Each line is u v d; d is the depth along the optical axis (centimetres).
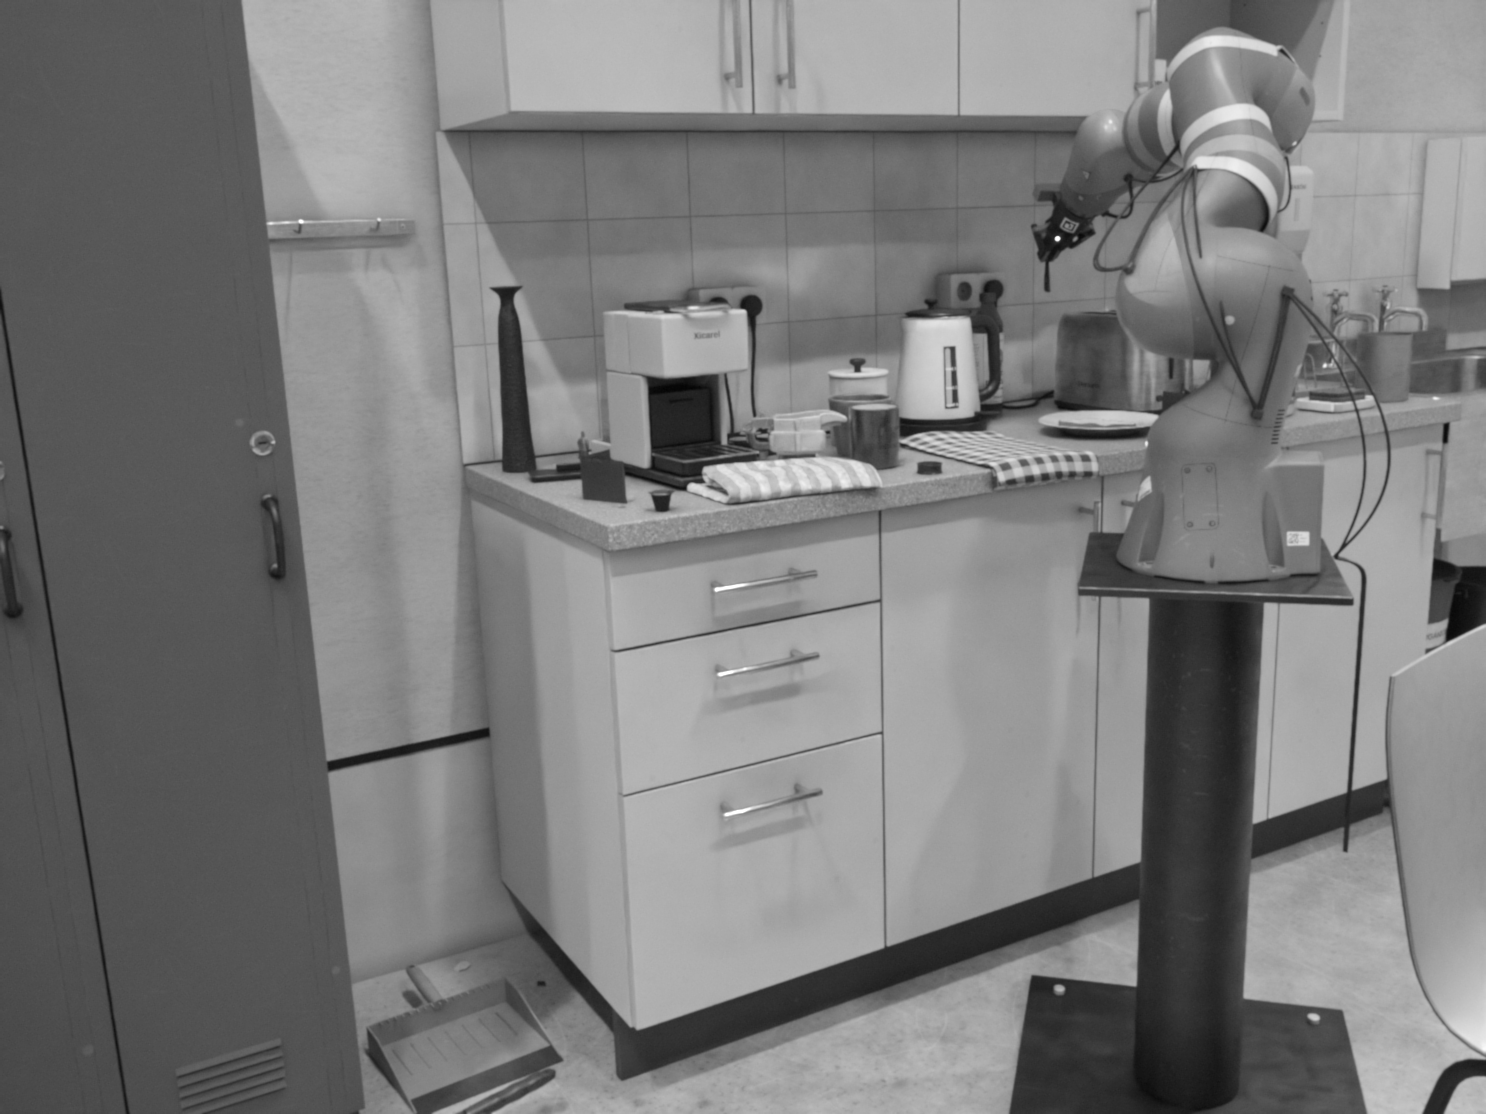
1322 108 284.7
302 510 225.2
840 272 265.9
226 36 161.7
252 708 177.5
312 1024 189.3
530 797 233.3
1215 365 277.9
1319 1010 223.9
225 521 171.6
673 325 203.6
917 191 271.2
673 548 193.1
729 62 211.7
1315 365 334.9
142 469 165.8
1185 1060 199.0
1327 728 272.4
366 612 233.5
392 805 242.1
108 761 170.0
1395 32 330.9
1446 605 309.4
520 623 224.8
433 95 223.3
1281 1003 226.2
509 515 221.9
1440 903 149.8
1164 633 188.0
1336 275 334.9
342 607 231.4
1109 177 237.4
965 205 277.4
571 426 244.5
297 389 221.3
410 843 245.1
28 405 158.6
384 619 235.3
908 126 254.6
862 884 221.2
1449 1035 218.0
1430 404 267.2
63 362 159.6
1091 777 242.3
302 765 182.0
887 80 226.0
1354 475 262.3
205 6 160.0
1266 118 192.0
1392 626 276.6
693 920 206.3
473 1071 217.0
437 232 227.7
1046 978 236.1
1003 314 287.2
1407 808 144.3
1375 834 288.4
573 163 235.9
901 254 272.1
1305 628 263.5
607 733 197.8
